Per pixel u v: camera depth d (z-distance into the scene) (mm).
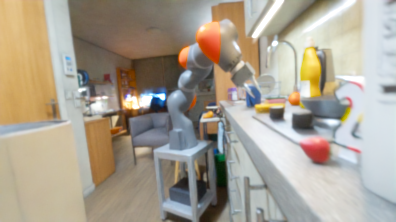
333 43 886
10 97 1275
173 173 2379
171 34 4439
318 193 127
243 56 2261
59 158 248
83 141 1982
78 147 1903
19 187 197
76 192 283
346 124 174
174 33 4387
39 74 1512
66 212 253
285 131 291
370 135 119
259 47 2258
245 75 694
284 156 202
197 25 4006
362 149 126
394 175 107
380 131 113
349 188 129
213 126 3461
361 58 724
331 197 121
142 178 2303
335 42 871
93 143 2166
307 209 118
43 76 1548
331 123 320
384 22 105
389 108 107
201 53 839
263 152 223
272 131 325
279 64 1612
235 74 712
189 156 1232
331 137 237
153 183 2143
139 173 2468
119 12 3097
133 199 1829
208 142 1512
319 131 272
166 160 2894
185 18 3587
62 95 1721
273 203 291
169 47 5586
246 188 324
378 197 116
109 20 3364
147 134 2747
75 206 275
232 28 677
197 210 1295
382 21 106
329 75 729
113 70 5511
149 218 1516
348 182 137
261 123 410
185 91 1237
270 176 198
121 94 5741
